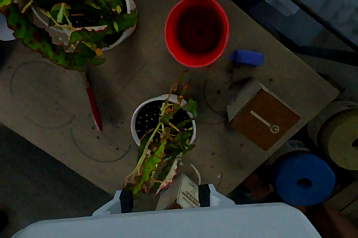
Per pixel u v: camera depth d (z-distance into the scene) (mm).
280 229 147
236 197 1460
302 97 471
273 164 1015
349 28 443
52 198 1664
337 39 1077
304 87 464
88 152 589
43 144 597
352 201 1227
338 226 1101
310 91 465
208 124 519
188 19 439
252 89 411
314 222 1212
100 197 1606
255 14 905
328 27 468
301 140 1084
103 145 575
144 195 614
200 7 395
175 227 151
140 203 626
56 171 1573
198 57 425
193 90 496
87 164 602
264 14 885
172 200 494
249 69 465
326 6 436
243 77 472
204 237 142
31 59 519
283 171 952
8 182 1663
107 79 512
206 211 165
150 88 507
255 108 381
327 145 891
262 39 443
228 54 460
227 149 535
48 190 1646
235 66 467
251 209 166
